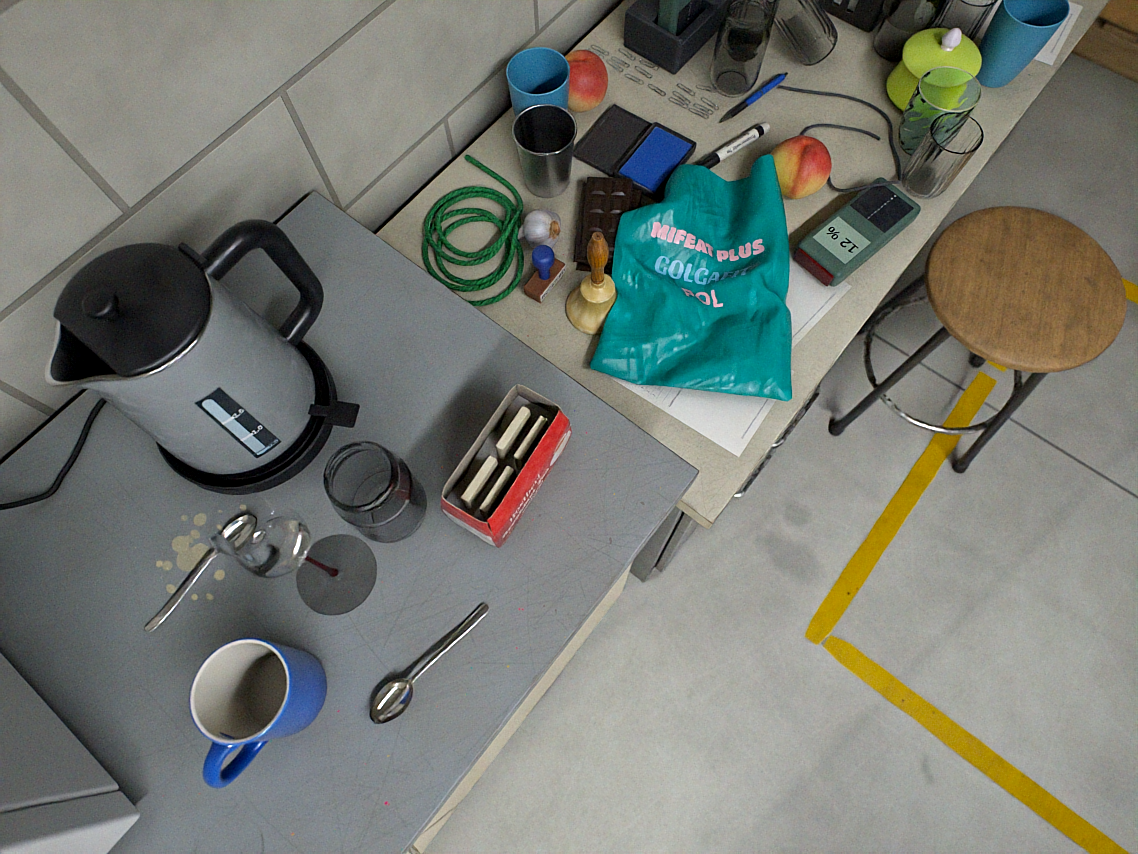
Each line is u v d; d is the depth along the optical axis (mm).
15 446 772
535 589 686
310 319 726
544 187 997
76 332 549
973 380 1730
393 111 923
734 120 1068
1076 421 1687
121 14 601
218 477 711
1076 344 1205
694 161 1042
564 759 1449
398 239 1004
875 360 1756
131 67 633
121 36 611
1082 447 1663
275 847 613
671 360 923
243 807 624
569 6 1090
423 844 1199
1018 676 1487
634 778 1434
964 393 1718
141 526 717
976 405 1706
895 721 1461
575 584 687
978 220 1300
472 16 935
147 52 636
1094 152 1967
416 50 891
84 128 632
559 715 1479
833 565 1577
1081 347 1204
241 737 580
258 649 623
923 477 1645
